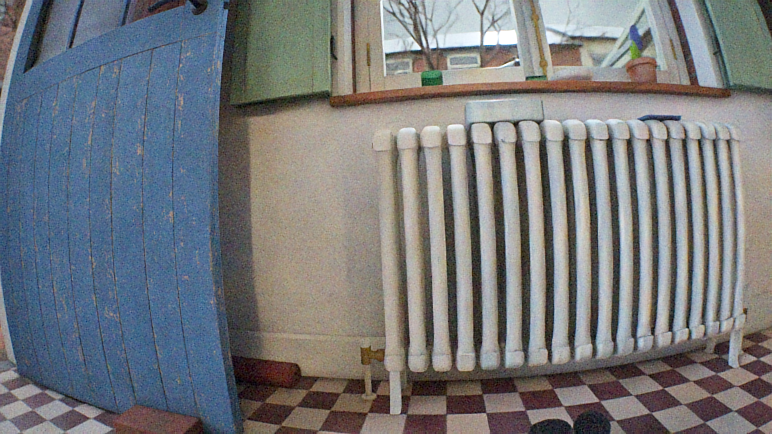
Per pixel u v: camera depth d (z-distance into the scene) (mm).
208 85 669
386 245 829
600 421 509
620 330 743
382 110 1032
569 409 714
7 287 696
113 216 673
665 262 722
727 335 820
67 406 632
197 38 674
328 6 997
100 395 668
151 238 667
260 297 1082
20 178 699
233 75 1023
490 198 797
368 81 1187
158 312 662
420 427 728
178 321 659
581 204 762
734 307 687
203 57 672
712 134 689
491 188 800
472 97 992
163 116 673
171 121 671
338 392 926
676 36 1007
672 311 756
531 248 786
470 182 989
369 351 890
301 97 1043
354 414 800
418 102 1016
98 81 689
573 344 773
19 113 707
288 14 1014
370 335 1025
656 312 765
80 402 675
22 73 713
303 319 1058
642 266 739
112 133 680
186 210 664
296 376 964
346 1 1093
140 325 664
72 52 698
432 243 818
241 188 1099
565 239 767
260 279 1083
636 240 782
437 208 813
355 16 1201
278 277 1073
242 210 1097
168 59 677
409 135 816
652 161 776
